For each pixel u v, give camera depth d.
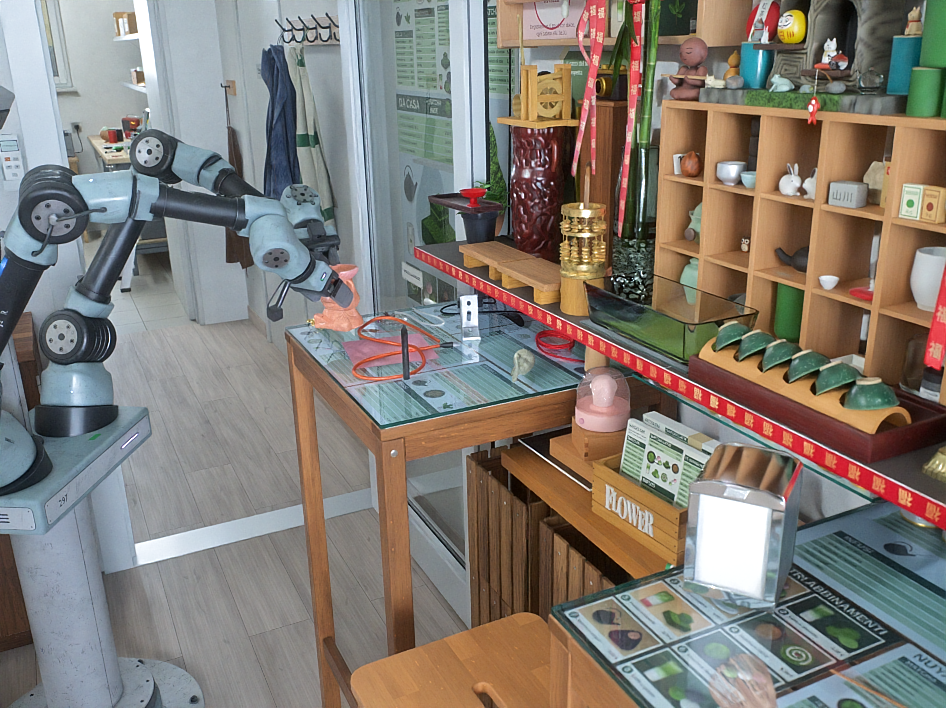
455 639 1.429
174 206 1.588
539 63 2.020
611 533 1.383
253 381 4.631
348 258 3.583
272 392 4.478
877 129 1.178
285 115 3.762
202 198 1.614
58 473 1.832
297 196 1.915
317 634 2.224
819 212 1.176
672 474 1.342
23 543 1.949
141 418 2.132
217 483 3.555
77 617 2.033
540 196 1.823
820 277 1.204
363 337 1.883
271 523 3.239
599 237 1.762
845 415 1.014
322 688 2.282
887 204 1.078
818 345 1.250
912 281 1.099
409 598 1.588
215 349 5.137
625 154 1.472
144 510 3.360
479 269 1.863
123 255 2.065
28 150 2.495
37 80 2.456
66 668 2.058
